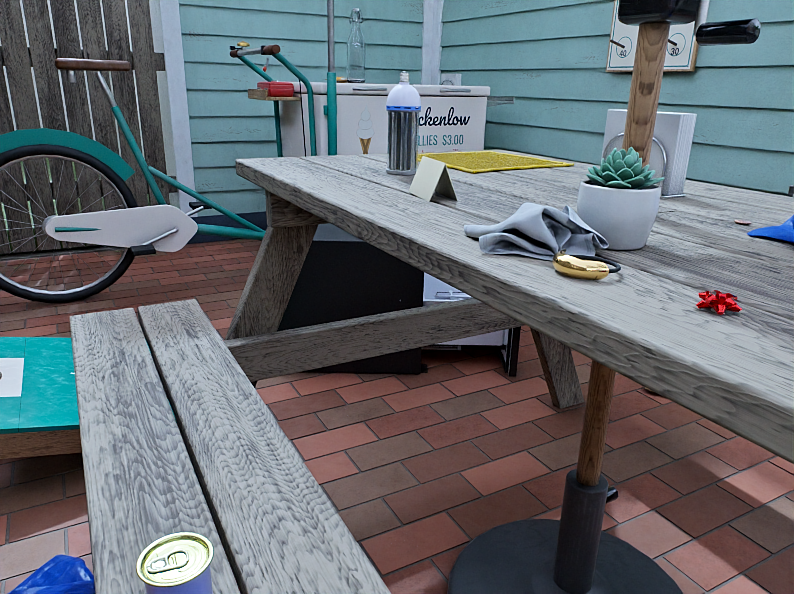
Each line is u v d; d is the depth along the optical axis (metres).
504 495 1.429
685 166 0.958
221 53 3.323
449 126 2.886
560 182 1.095
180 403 0.924
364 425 1.707
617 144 1.030
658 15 0.734
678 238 0.712
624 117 1.009
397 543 1.271
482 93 2.914
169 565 0.497
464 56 3.632
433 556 1.242
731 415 0.366
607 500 1.032
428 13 3.814
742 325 0.445
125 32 3.090
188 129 3.347
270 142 3.606
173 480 0.747
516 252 0.611
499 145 3.452
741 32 0.670
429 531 1.308
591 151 2.867
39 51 2.944
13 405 1.415
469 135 2.955
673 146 0.937
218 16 3.265
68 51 2.999
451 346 2.061
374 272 1.892
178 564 0.501
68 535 1.273
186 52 3.239
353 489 1.438
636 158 0.632
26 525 1.299
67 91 3.047
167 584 0.476
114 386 0.971
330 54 2.466
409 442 1.631
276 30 3.423
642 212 0.620
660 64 0.777
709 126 2.334
